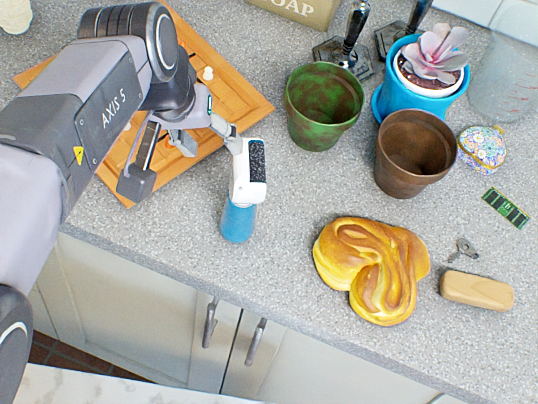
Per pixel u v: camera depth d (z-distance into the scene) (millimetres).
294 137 994
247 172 765
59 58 443
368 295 857
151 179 568
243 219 855
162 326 1249
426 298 912
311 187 974
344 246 878
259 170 773
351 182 987
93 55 438
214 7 1120
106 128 417
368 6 977
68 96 390
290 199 960
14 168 334
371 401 1160
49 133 359
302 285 898
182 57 551
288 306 881
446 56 970
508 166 1038
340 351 1035
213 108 997
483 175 1024
